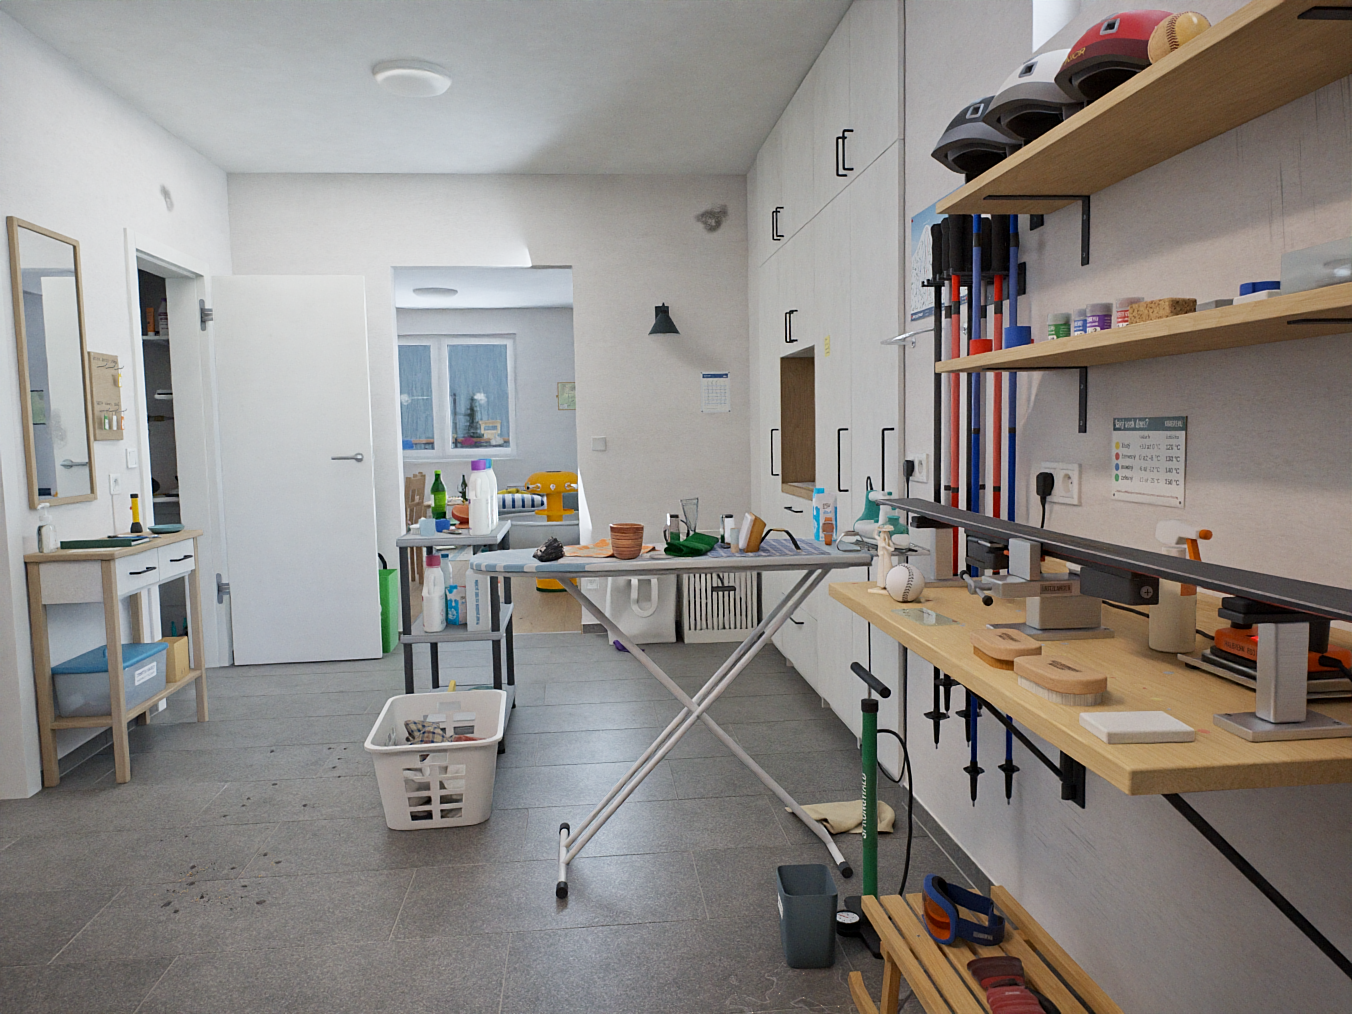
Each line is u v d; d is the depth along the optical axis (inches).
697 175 211.52
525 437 439.34
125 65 143.32
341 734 147.99
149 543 136.03
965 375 94.81
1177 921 62.75
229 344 188.10
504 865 102.10
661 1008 76.34
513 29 133.34
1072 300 73.86
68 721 128.26
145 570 133.33
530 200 208.60
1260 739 37.58
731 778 126.05
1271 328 44.20
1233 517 56.22
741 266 214.09
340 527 193.68
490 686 157.36
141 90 153.72
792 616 174.32
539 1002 77.48
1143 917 66.64
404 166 200.46
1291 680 38.18
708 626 205.73
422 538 133.73
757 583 213.64
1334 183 48.04
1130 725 38.28
